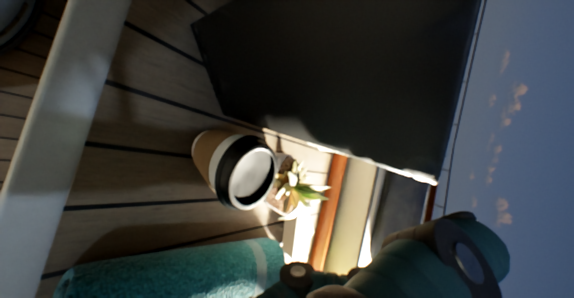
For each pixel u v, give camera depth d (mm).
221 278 192
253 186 165
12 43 390
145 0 169
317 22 96
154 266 160
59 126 145
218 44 174
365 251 479
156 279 153
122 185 176
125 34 162
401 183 484
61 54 141
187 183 222
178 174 212
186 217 226
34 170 139
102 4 153
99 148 160
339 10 86
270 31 121
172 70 193
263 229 337
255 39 135
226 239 277
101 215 167
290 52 117
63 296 126
